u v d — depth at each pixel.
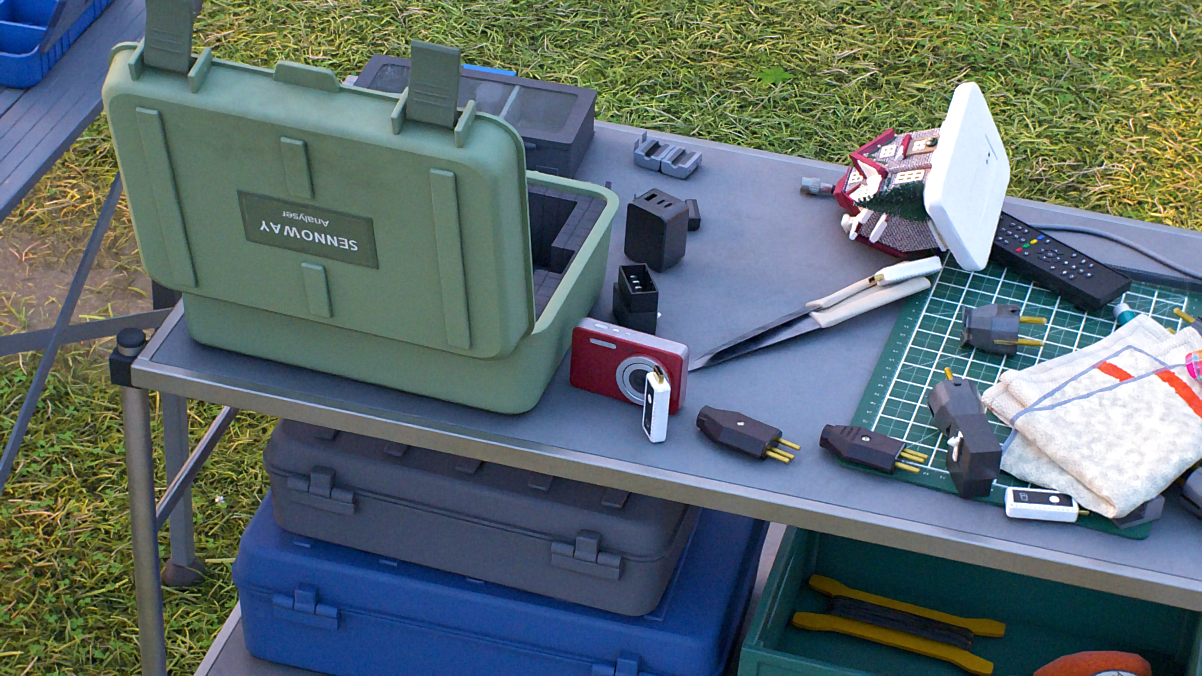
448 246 1.683
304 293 1.779
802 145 3.398
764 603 2.078
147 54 1.661
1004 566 1.783
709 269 2.057
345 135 1.637
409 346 1.852
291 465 2.091
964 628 2.278
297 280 1.770
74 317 2.989
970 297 2.039
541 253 2.012
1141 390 1.880
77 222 3.166
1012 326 1.946
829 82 3.582
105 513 2.688
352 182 1.670
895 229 2.052
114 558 2.627
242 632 2.247
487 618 2.108
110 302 3.020
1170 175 3.419
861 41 3.688
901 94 3.555
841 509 1.802
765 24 3.725
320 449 2.080
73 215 3.179
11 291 3.027
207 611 2.566
